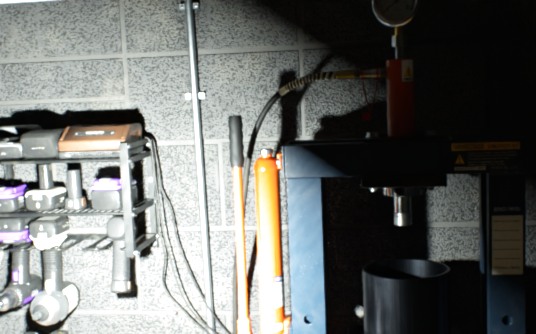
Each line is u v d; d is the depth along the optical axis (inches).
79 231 80.36
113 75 77.59
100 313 81.14
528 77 71.95
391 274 68.82
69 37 77.76
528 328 74.81
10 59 79.13
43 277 81.44
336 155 62.06
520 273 61.36
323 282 63.75
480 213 65.77
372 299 63.70
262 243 65.34
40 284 79.36
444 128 73.61
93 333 81.32
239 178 65.59
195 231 78.44
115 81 77.64
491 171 60.49
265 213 64.86
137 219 79.16
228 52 75.85
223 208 77.86
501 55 72.05
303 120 75.62
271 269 65.38
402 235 75.51
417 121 73.89
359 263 76.46
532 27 71.40
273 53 75.05
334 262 76.80
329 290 77.22
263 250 65.36
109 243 74.25
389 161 61.52
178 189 78.15
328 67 74.46
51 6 77.64
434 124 73.70
